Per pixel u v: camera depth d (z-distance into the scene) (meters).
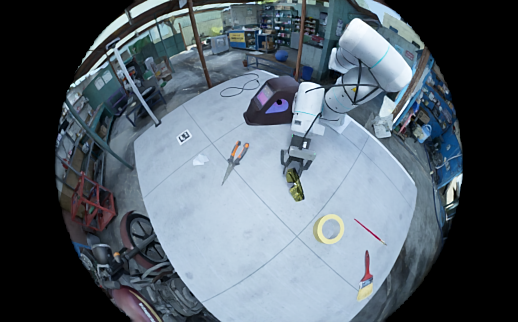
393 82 0.150
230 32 3.579
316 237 0.420
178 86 2.683
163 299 0.342
